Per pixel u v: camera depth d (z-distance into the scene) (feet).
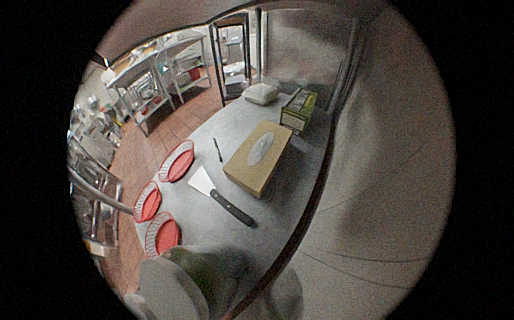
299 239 1.050
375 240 0.189
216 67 2.095
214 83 5.259
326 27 0.856
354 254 0.250
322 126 1.816
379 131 0.440
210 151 1.492
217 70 2.173
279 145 1.244
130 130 3.685
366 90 0.728
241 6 0.452
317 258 0.496
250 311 0.407
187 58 8.249
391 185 0.235
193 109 3.604
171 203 1.027
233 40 5.042
